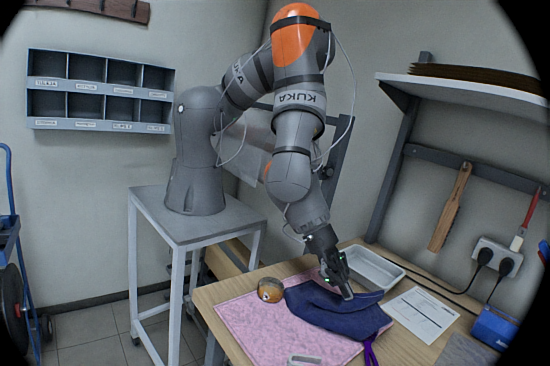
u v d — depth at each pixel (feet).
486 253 2.185
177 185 3.011
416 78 1.989
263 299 1.978
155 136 4.523
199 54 4.471
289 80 1.970
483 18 2.192
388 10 3.020
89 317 4.570
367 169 3.417
